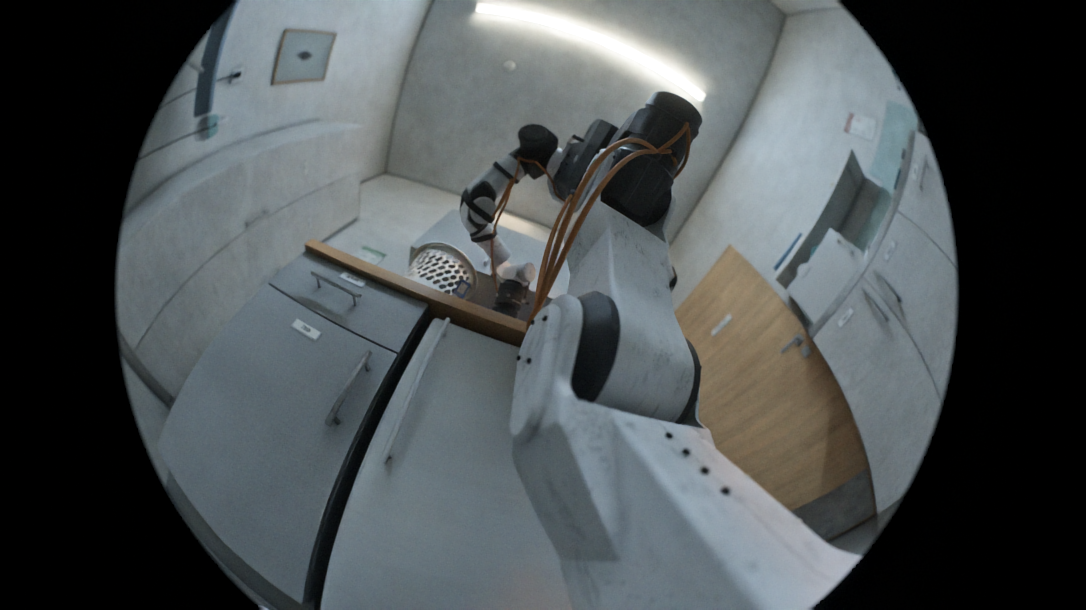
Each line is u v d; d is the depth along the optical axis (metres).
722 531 0.051
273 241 0.867
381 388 0.417
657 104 0.327
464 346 0.558
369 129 1.820
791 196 1.128
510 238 1.623
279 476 0.180
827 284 0.598
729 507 0.068
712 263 1.934
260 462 0.171
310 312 0.430
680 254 2.471
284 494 0.163
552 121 2.087
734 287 1.453
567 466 0.125
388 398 0.468
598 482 0.113
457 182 2.565
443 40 1.552
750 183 1.587
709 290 1.709
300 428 0.264
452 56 1.680
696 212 2.354
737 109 1.607
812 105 0.747
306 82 0.801
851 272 0.468
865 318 0.315
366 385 0.389
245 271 0.699
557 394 0.159
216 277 0.497
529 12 1.357
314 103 1.002
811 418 0.594
